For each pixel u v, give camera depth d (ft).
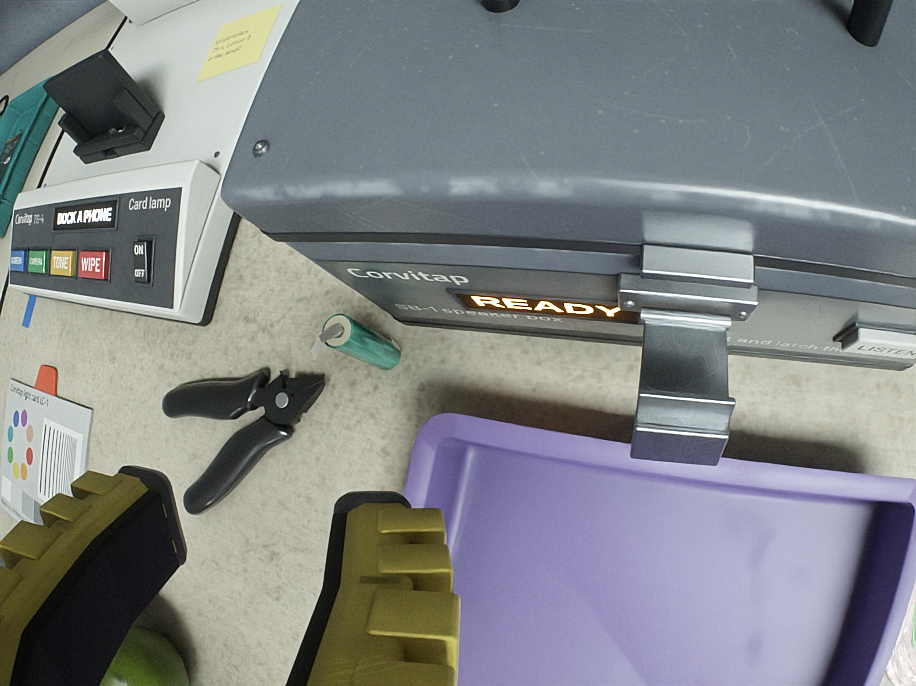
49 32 1.998
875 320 0.440
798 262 0.364
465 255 0.499
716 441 0.391
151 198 0.893
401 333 0.856
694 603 0.628
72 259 0.995
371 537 0.266
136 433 0.982
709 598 0.623
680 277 0.390
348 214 0.440
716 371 0.428
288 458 0.863
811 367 0.664
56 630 0.165
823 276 0.381
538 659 0.667
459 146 0.378
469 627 0.706
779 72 0.321
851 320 0.458
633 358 0.747
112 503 0.262
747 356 0.684
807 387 0.660
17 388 1.176
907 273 0.324
